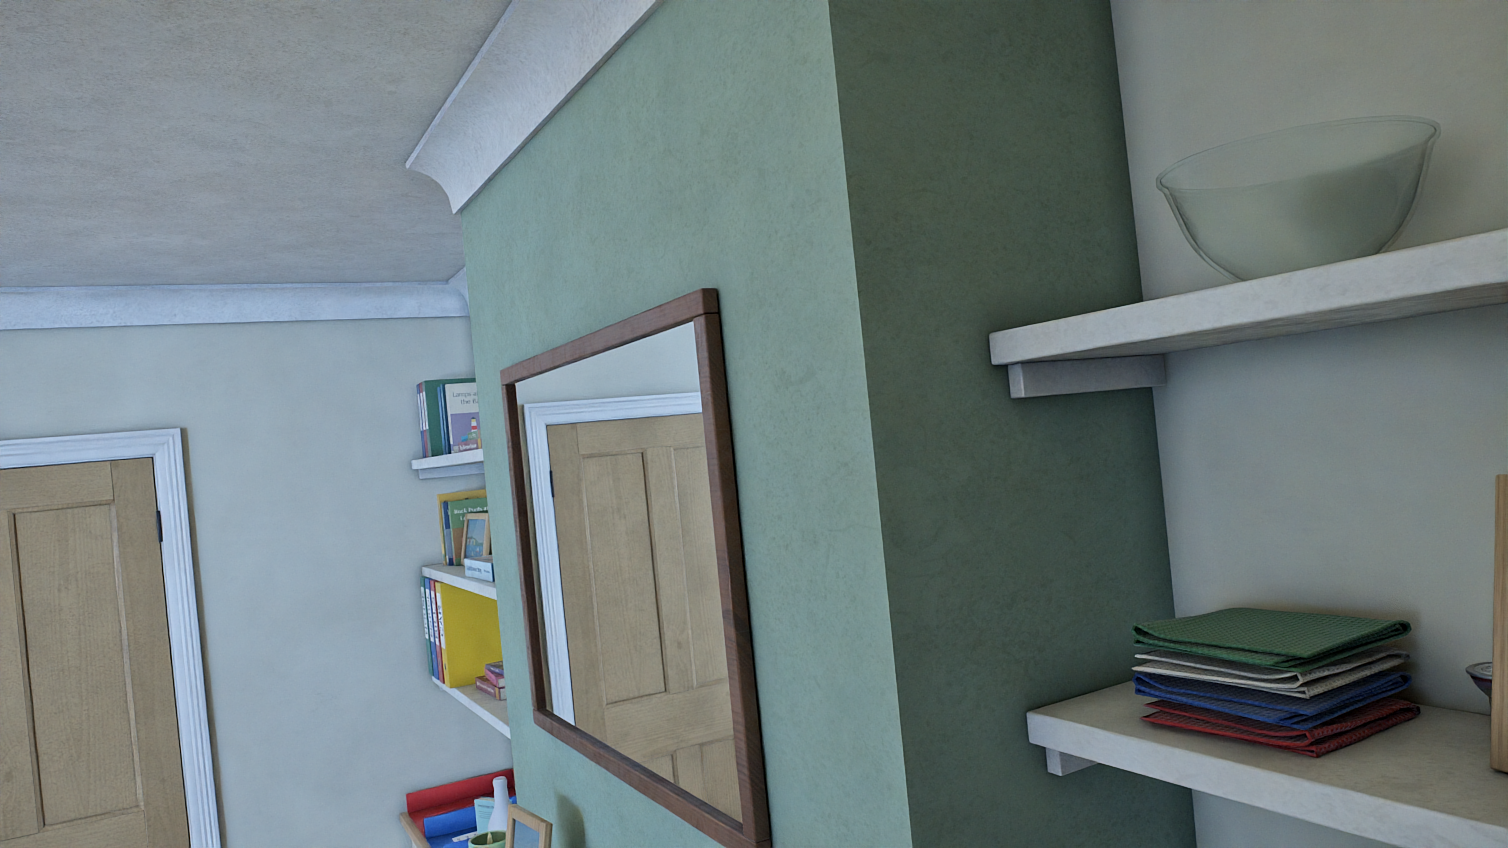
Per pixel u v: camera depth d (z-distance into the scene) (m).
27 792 2.718
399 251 2.761
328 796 3.088
